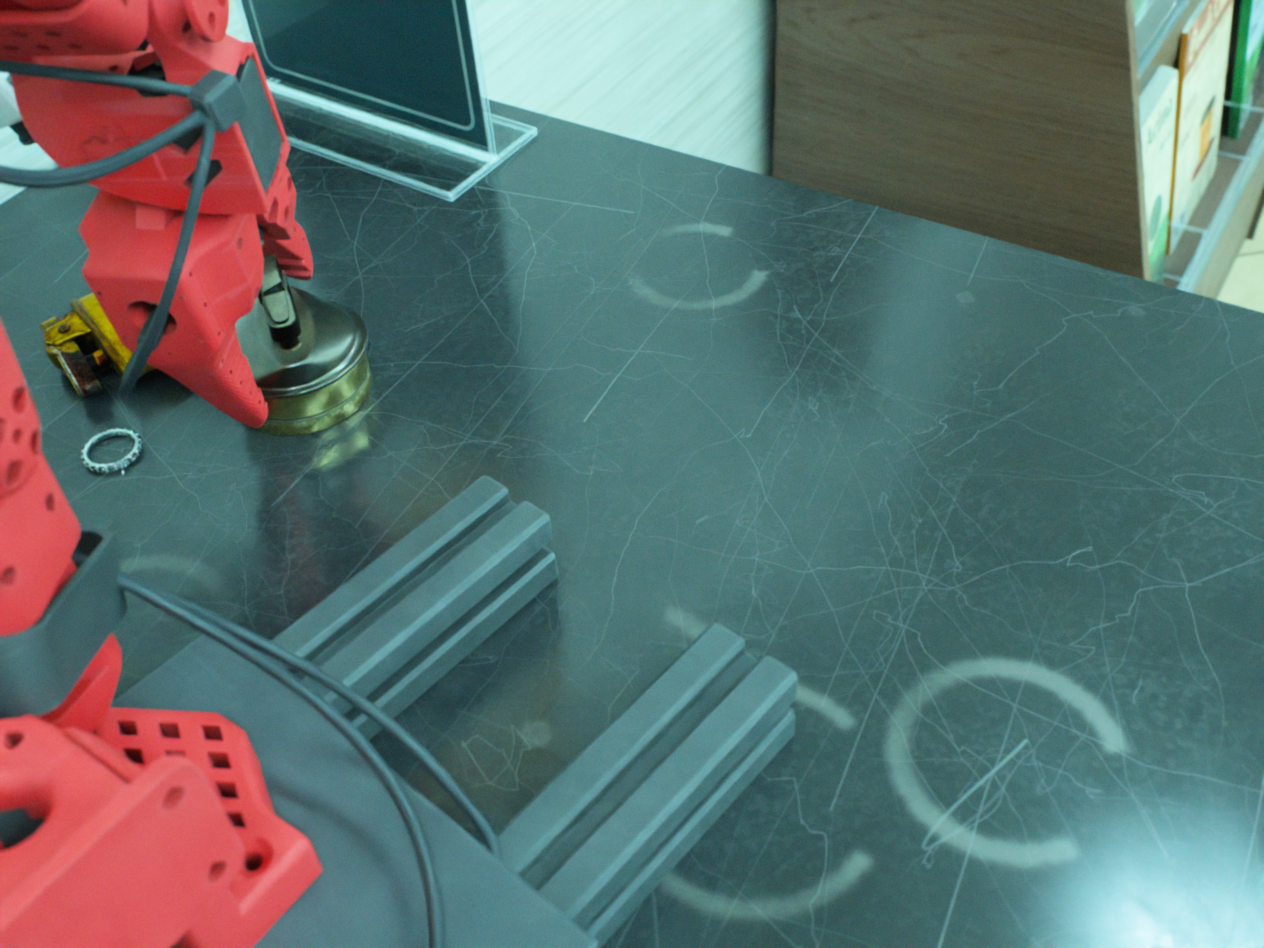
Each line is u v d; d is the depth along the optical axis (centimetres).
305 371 45.6
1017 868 34.1
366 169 59.9
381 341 51.0
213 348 39.5
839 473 44.6
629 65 104.7
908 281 51.8
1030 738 36.8
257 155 36.7
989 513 42.9
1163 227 140.2
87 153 36.0
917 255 53.0
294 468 46.2
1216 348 48.0
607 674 39.2
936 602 40.4
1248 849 34.1
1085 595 40.3
